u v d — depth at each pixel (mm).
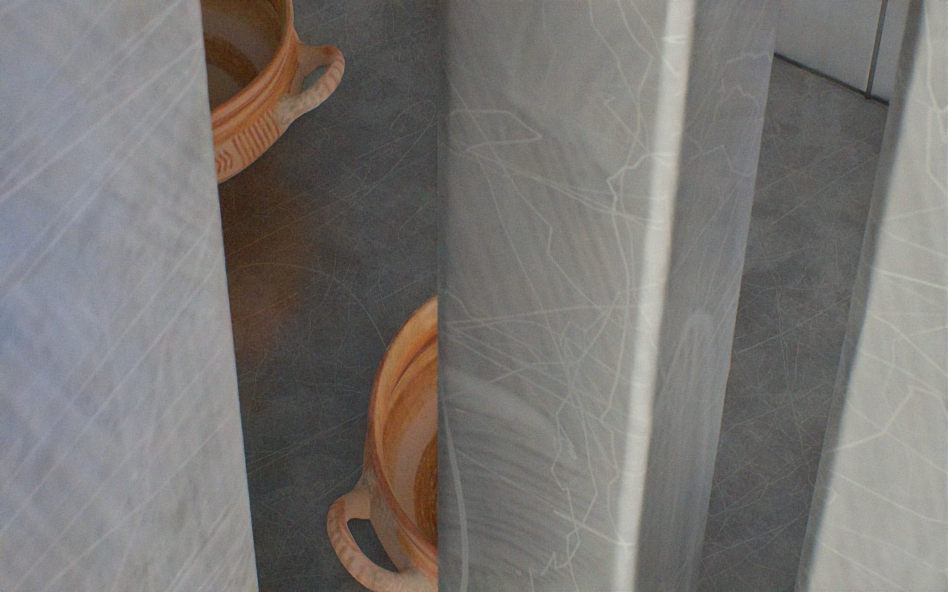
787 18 1103
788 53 1117
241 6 1053
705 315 281
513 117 251
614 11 231
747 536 880
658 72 233
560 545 300
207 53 1058
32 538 176
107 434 183
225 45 1055
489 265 271
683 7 226
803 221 1013
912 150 217
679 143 240
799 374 944
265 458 906
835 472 255
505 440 292
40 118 156
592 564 298
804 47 1108
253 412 924
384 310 968
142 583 200
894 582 260
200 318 193
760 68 264
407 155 1042
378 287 978
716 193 263
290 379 938
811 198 1024
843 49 1093
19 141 154
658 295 257
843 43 1091
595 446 281
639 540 291
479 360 285
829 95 1078
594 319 265
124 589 197
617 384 270
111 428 183
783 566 869
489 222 266
